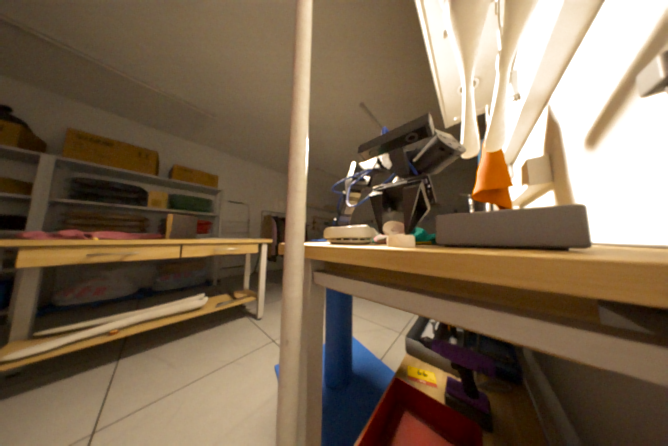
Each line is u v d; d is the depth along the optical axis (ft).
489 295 0.604
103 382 2.253
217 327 3.654
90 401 1.991
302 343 0.947
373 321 3.950
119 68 4.299
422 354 1.998
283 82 4.689
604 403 0.986
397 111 5.736
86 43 3.768
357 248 0.621
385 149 0.882
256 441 1.606
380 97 5.172
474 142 1.292
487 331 0.451
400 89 4.892
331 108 5.617
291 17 3.309
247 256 4.844
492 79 2.329
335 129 6.696
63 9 3.208
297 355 0.456
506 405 1.465
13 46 3.833
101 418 1.805
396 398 1.473
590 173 0.972
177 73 4.446
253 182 9.669
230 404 1.963
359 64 4.195
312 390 0.925
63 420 1.783
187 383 2.244
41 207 4.156
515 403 1.483
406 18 3.316
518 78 1.492
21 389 2.144
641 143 0.680
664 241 0.623
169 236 2.906
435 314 0.537
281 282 7.412
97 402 1.980
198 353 2.828
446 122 3.194
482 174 1.516
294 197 0.486
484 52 1.993
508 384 1.648
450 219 0.646
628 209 0.755
